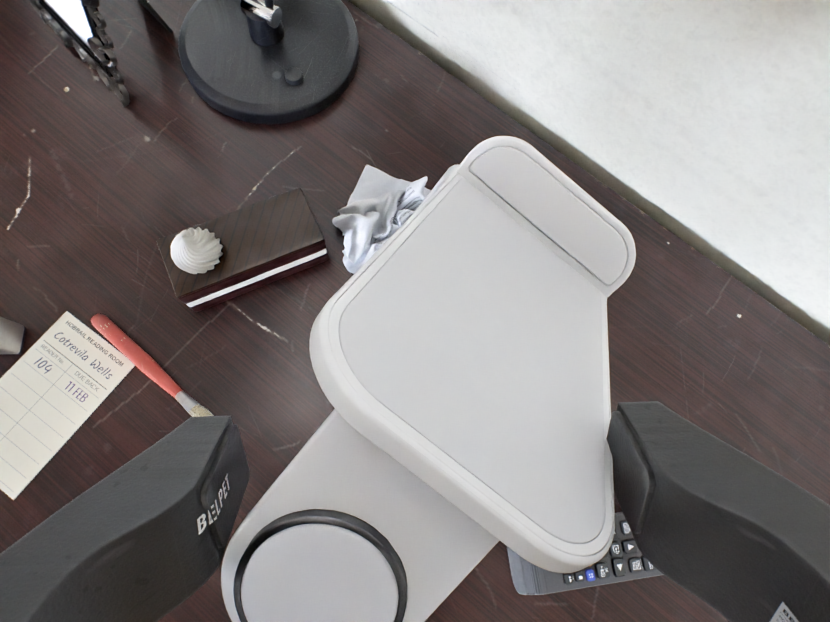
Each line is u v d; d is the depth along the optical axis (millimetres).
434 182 471
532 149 157
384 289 97
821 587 69
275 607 97
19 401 394
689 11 332
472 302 114
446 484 77
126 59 487
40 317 414
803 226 397
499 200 165
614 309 447
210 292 400
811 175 362
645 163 453
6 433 387
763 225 421
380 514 96
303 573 95
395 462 94
